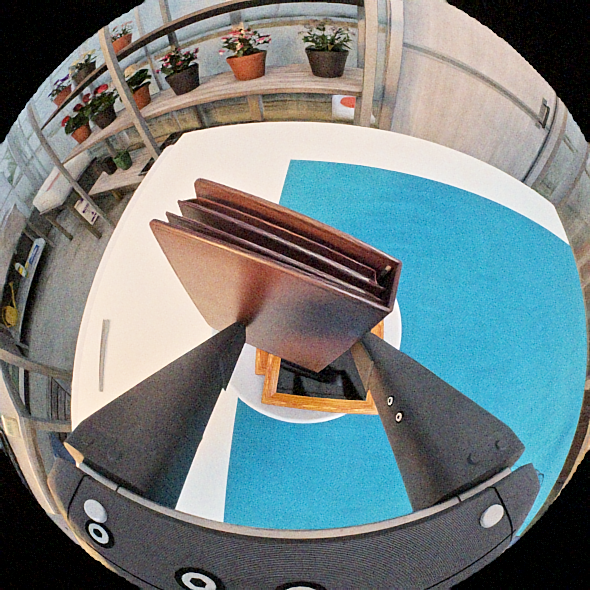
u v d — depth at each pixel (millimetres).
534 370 231
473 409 54
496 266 302
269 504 215
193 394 71
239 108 1882
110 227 1431
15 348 961
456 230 329
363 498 210
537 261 298
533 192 372
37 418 291
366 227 338
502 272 297
